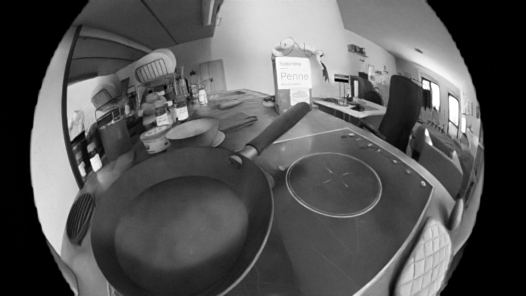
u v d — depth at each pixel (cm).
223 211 17.0
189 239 13.5
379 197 15.6
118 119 33.6
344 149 27.5
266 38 138.4
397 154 24.3
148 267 9.6
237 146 33.7
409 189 14.7
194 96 96.8
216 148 22.9
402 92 61.2
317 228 14.2
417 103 62.2
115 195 16.0
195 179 22.7
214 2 49.4
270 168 24.6
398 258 7.7
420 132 128.1
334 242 12.3
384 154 24.2
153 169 22.4
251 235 12.9
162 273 9.4
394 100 67.4
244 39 133.4
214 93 139.6
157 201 18.5
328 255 11.2
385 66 383.0
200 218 16.1
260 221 12.8
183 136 36.1
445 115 175.8
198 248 12.6
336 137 32.4
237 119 46.0
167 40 89.4
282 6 120.8
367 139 30.4
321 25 141.8
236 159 20.1
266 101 61.2
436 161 51.5
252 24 126.8
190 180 22.6
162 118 46.5
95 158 28.5
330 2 122.4
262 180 16.0
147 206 17.5
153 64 57.4
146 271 9.0
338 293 7.5
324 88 183.2
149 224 14.8
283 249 12.7
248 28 128.2
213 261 11.5
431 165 57.8
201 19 70.1
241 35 130.4
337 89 189.2
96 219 9.9
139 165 21.1
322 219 15.1
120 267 7.8
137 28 41.2
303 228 14.5
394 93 65.0
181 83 107.6
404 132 79.7
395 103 67.7
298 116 25.7
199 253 12.1
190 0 39.1
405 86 58.0
